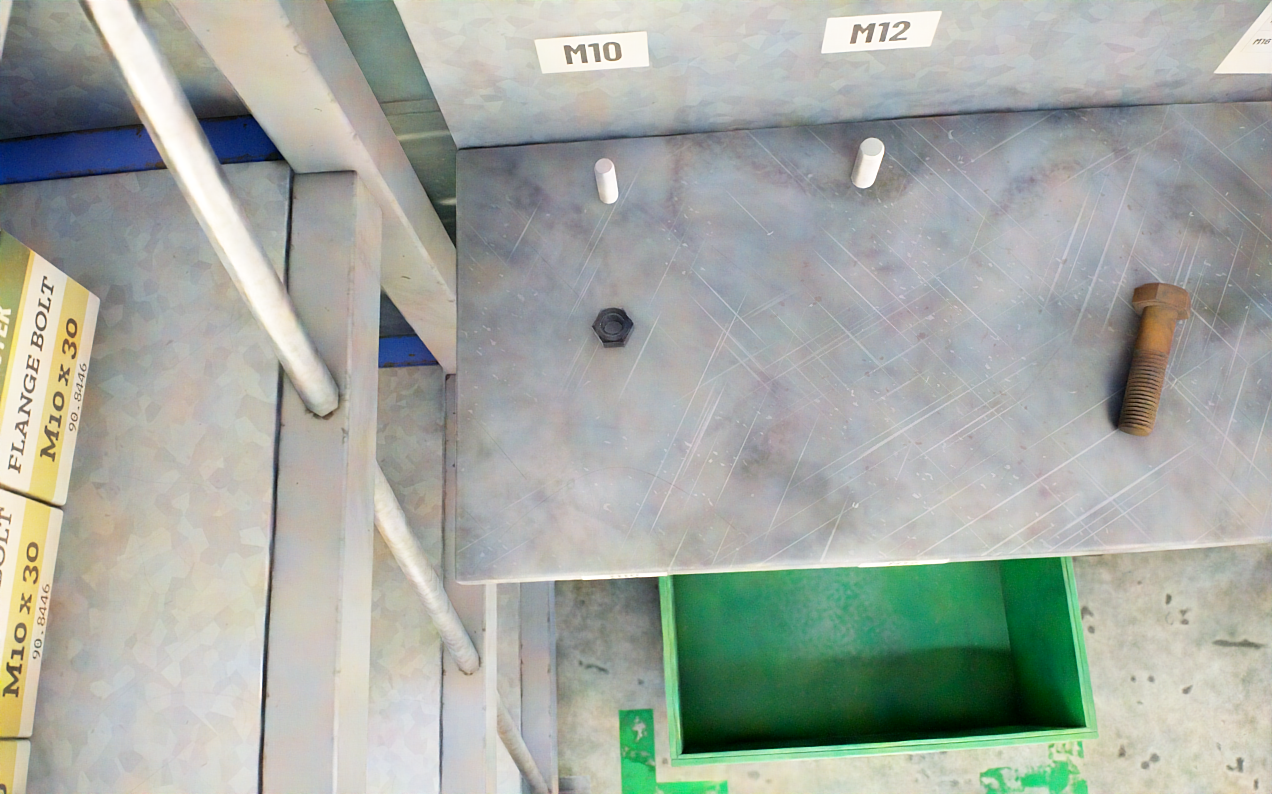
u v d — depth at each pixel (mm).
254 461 471
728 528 493
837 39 481
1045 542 482
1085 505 486
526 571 494
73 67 476
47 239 510
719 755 990
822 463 499
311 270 496
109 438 478
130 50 313
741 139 550
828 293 523
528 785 1020
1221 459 487
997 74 513
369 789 735
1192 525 480
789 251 531
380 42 490
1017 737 978
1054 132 539
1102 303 512
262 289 406
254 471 469
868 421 503
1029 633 1130
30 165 523
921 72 509
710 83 511
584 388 517
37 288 447
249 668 445
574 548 496
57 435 463
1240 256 514
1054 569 1039
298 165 506
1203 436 491
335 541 459
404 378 818
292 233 502
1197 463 487
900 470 496
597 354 522
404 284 648
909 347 512
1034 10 464
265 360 484
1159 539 479
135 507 468
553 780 1067
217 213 371
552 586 1141
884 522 490
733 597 1238
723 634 1227
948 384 506
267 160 516
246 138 519
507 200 549
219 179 364
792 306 522
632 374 518
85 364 485
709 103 528
